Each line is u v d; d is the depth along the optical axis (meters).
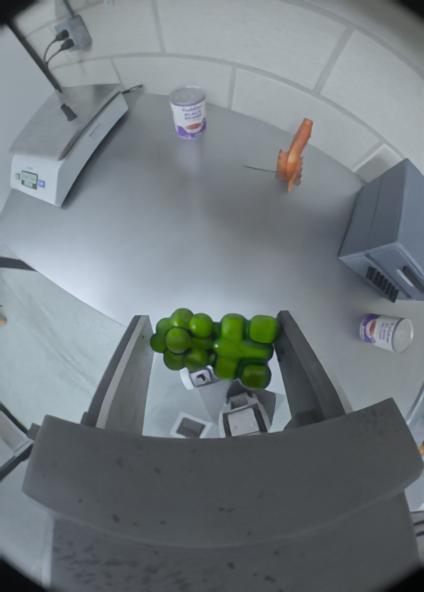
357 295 0.395
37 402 1.240
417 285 0.238
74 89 0.259
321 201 0.391
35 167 0.288
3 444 0.785
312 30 0.116
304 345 0.070
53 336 1.248
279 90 0.300
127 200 0.378
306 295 0.391
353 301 0.395
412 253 0.214
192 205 0.383
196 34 0.189
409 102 0.144
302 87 0.266
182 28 0.172
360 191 0.383
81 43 0.158
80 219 0.374
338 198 0.393
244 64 0.255
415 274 0.235
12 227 0.365
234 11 0.117
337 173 0.392
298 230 0.390
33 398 1.238
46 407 1.244
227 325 0.084
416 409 0.413
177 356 0.084
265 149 0.386
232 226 0.385
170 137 0.379
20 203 0.365
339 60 0.156
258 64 0.245
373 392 0.400
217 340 0.088
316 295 0.392
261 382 0.077
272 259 0.388
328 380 0.054
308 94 0.278
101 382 0.054
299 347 0.070
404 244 0.213
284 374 0.081
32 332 1.239
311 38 0.135
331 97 0.254
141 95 0.374
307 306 0.391
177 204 0.382
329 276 0.392
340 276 0.393
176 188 0.381
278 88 0.295
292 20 0.109
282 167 0.372
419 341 0.406
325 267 0.392
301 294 0.391
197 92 0.272
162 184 0.380
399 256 0.234
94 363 1.262
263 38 0.172
